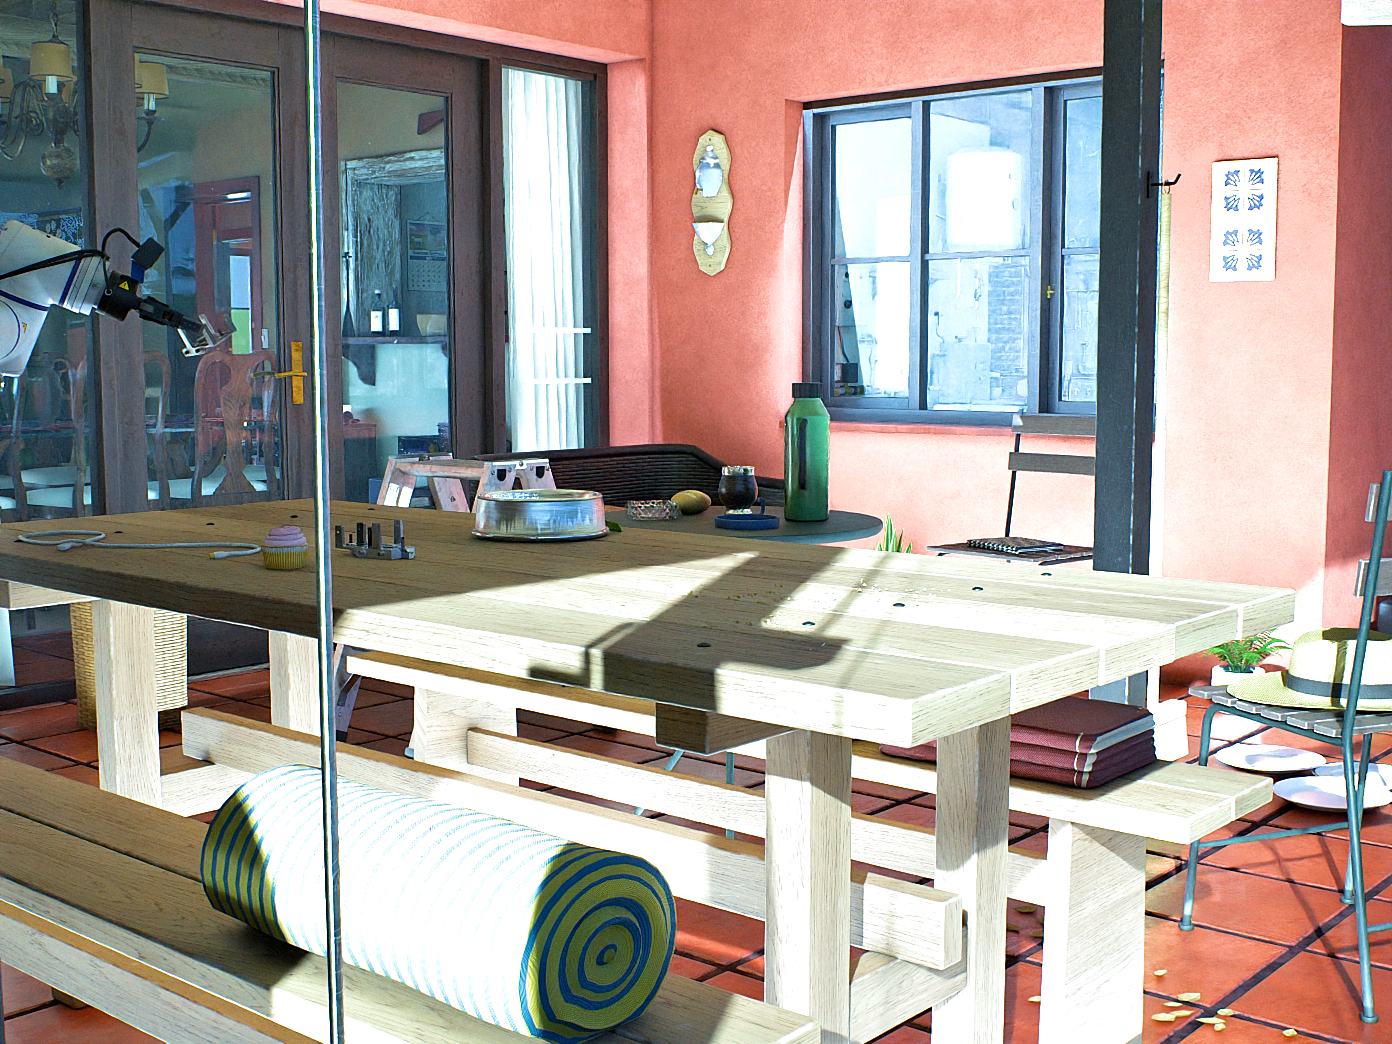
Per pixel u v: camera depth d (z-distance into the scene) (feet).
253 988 5.168
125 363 16.765
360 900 4.964
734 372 20.675
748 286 20.418
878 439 19.335
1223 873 10.900
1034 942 9.641
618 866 4.752
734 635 5.552
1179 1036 8.312
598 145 21.503
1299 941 9.647
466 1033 4.766
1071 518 17.775
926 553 19.027
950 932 6.146
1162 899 10.388
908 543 19.178
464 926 4.669
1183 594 6.474
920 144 19.050
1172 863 11.124
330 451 18.789
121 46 16.474
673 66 20.921
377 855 5.017
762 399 20.418
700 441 21.133
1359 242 16.185
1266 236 16.093
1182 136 16.601
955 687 4.695
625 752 14.291
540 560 7.578
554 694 9.543
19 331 8.386
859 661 5.080
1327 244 15.738
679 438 21.362
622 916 4.748
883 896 6.268
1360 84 15.942
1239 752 13.988
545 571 7.196
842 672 4.905
